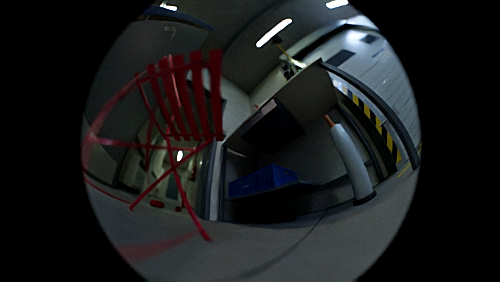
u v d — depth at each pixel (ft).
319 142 2.902
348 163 1.139
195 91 0.869
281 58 5.856
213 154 3.771
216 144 4.110
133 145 0.451
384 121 0.766
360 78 1.433
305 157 3.163
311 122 3.264
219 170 3.653
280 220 2.120
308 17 2.646
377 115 0.980
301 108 2.784
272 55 6.638
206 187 2.960
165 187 14.487
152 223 0.577
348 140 1.229
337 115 2.540
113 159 0.776
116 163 0.906
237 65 7.403
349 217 0.552
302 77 1.975
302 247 0.435
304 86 2.178
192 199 6.772
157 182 0.868
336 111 2.595
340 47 2.086
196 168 7.925
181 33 1.239
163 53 1.297
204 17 2.902
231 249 0.562
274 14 3.165
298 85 2.174
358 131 1.696
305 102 2.596
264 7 2.409
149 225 0.473
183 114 8.688
